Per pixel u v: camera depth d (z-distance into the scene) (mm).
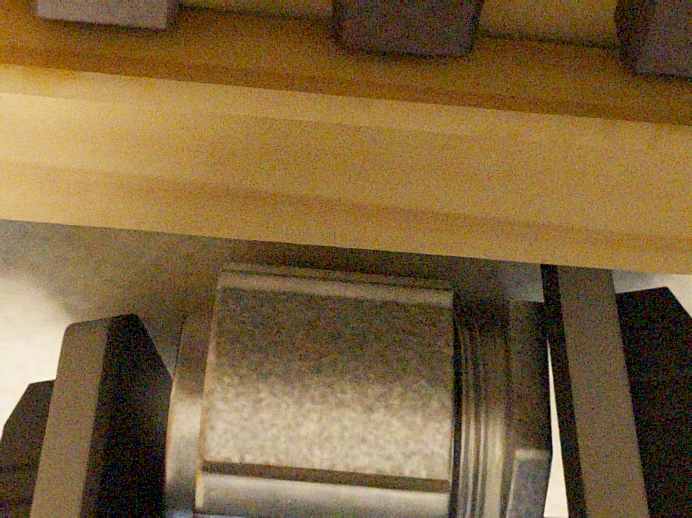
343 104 114
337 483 136
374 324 144
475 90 116
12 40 114
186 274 160
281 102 114
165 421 162
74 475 142
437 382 140
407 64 118
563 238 123
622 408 132
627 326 143
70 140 115
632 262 125
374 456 138
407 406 139
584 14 121
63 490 141
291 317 144
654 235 122
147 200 120
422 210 120
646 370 139
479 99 116
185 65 114
